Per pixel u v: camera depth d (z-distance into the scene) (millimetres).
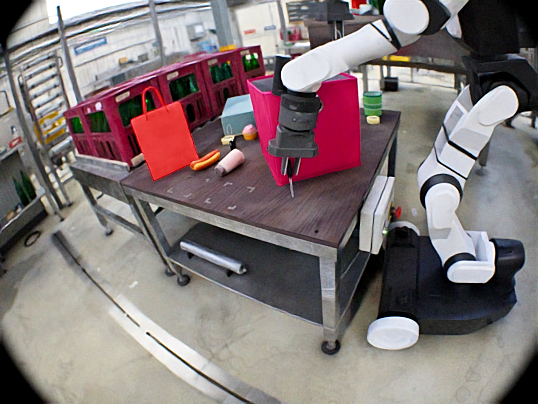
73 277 1511
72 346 1037
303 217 679
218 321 1168
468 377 672
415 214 1528
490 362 678
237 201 786
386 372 823
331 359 930
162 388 879
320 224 647
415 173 1891
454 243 803
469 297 821
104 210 1639
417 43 1364
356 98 720
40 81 1746
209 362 988
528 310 771
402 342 867
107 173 1204
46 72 4240
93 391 824
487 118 519
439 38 1259
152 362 991
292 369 922
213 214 781
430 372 760
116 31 5512
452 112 663
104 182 1201
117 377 910
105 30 5224
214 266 1178
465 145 616
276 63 556
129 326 1168
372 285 1193
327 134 758
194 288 1356
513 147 1967
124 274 1499
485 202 1461
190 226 1814
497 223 1283
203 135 1328
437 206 705
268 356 988
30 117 3867
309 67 492
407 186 1777
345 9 654
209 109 1499
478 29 397
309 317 895
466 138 595
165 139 980
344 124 750
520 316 771
